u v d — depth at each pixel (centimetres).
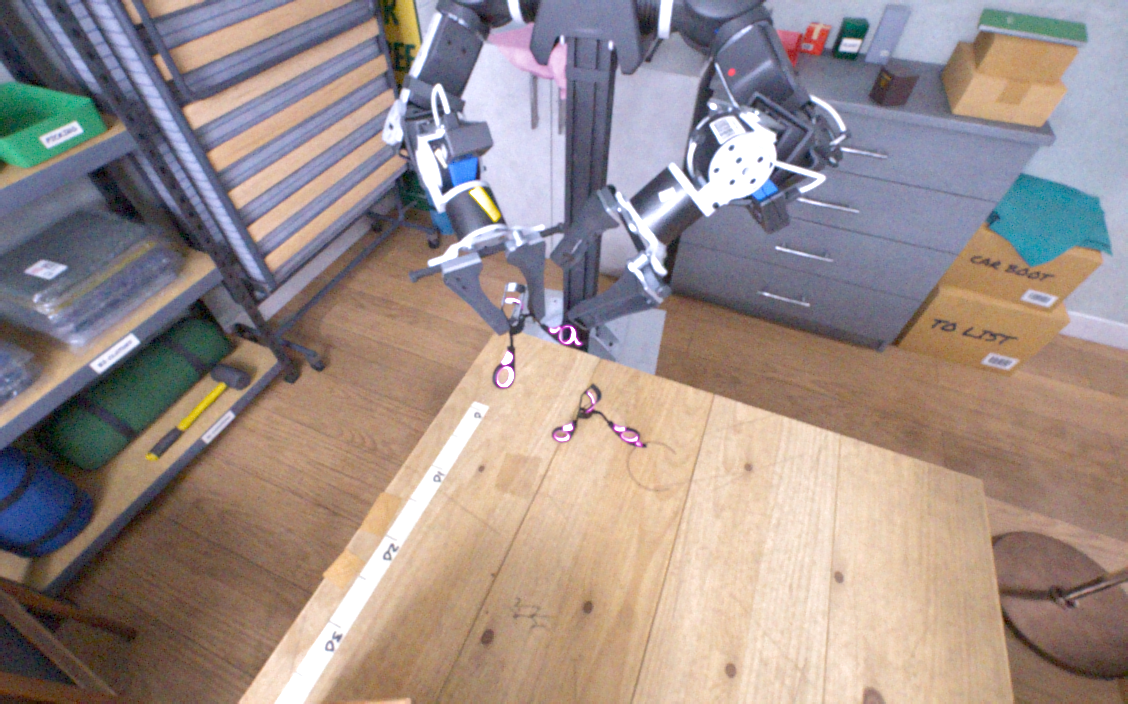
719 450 67.6
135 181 134.2
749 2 56.8
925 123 123.8
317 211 152.8
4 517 105.9
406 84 68.7
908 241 146.2
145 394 135.2
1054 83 114.3
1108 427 158.9
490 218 52.6
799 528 60.7
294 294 194.8
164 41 102.5
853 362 175.5
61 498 115.8
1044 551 130.5
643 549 59.0
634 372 76.3
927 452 152.5
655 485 64.3
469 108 170.7
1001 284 154.8
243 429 155.8
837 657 51.9
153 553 131.1
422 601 55.1
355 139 158.4
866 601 55.5
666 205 44.4
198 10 106.5
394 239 218.9
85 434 125.2
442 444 67.8
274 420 158.0
